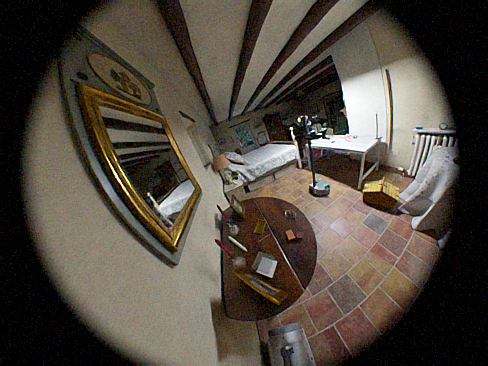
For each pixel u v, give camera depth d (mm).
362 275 366
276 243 560
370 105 892
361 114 1111
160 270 214
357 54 633
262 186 2629
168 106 836
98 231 115
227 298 334
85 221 96
